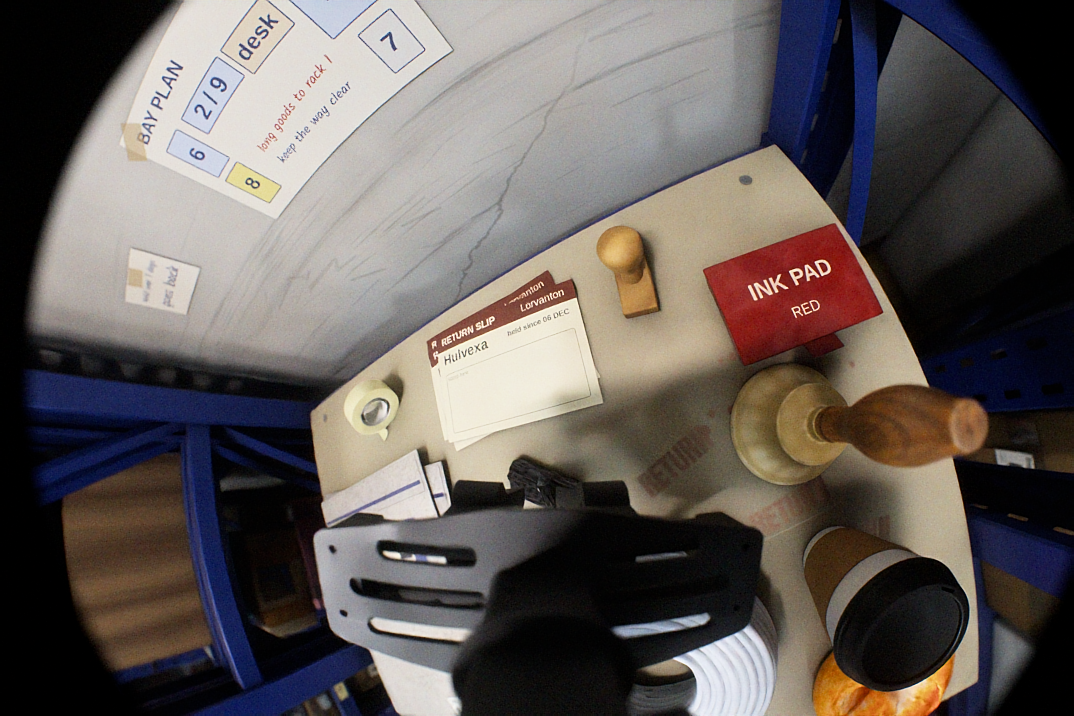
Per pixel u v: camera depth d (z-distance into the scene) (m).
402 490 0.283
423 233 0.310
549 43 0.165
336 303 0.348
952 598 0.060
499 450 0.267
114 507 0.182
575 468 0.241
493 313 0.282
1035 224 0.223
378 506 0.295
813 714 0.136
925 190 0.483
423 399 0.308
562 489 0.178
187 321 0.235
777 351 0.183
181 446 0.276
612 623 0.085
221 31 0.066
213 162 0.131
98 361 0.176
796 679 0.150
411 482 0.280
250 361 0.359
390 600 0.080
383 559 0.081
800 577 0.168
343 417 0.362
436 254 0.348
